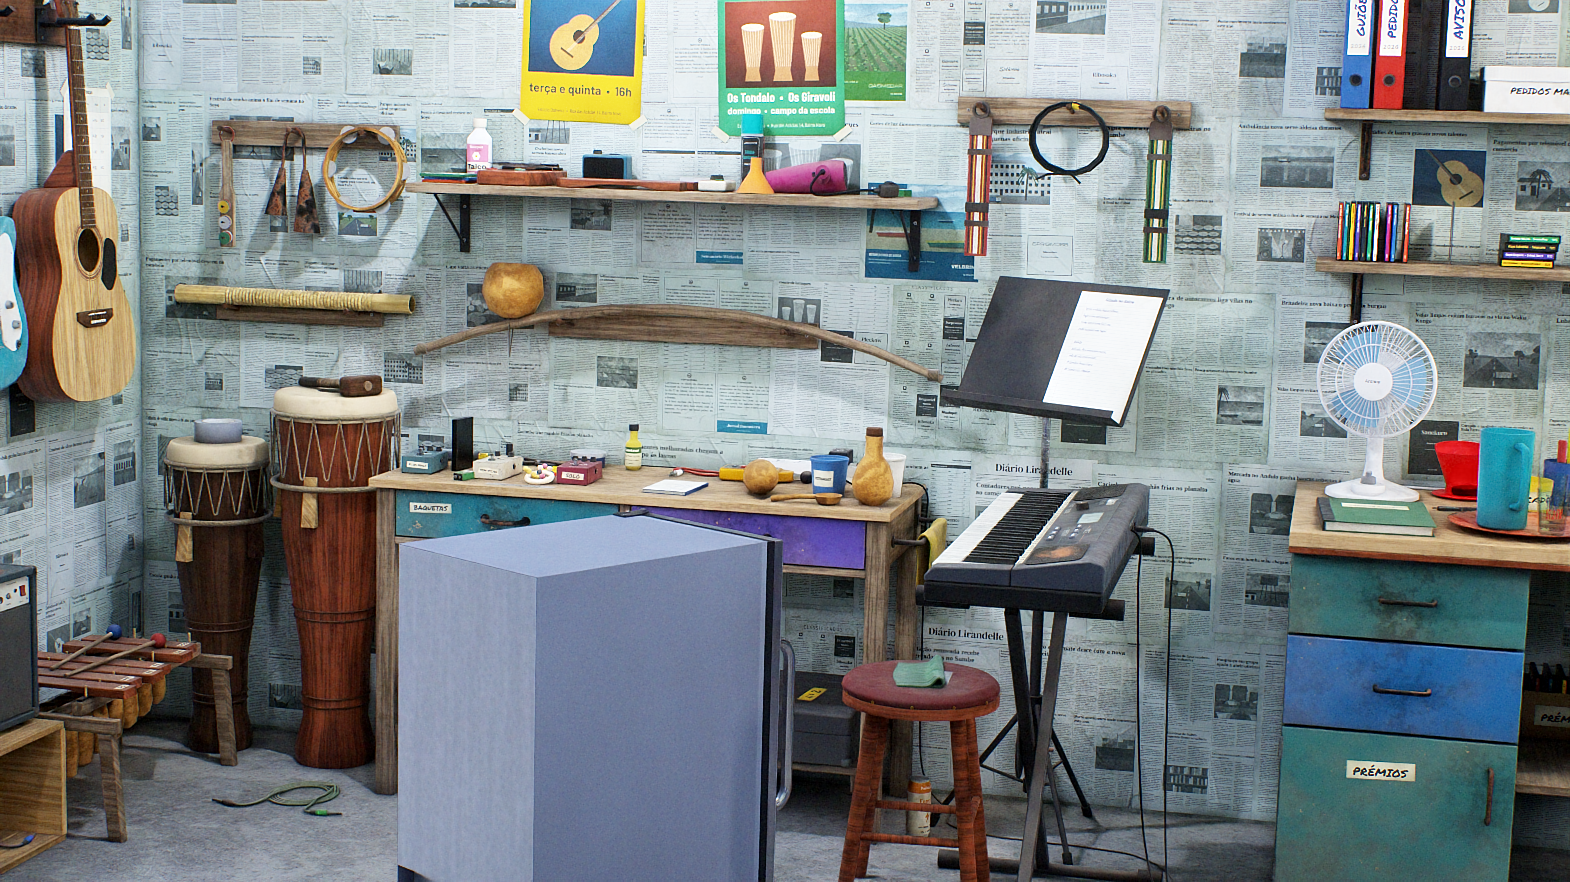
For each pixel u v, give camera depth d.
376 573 5.169
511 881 3.782
